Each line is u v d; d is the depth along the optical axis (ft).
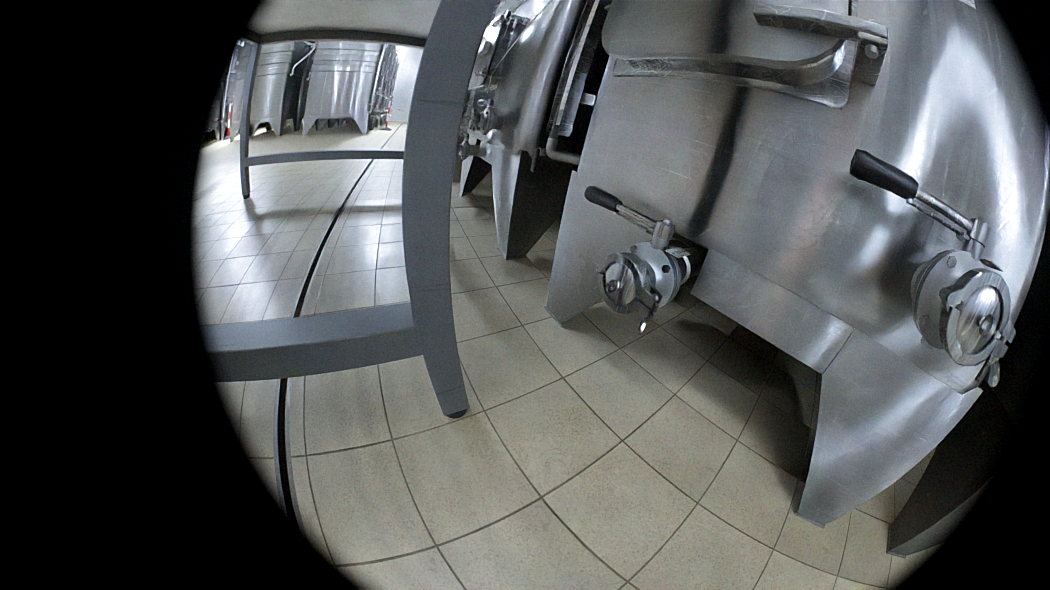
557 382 1.509
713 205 1.094
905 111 0.489
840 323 0.769
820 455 0.744
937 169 0.434
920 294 0.403
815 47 0.545
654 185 1.297
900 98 0.490
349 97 7.287
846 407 0.706
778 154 0.879
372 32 1.878
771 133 0.886
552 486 0.853
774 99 0.851
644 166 1.329
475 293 2.037
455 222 3.170
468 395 1.161
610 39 1.134
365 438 0.576
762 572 0.422
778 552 0.519
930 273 0.380
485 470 0.802
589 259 1.737
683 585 0.421
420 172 0.565
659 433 1.323
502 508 0.655
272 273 0.776
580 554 0.547
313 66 4.391
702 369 1.990
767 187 0.926
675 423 1.419
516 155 2.434
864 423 0.629
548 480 0.878
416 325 0.707
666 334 2.353
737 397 1.732
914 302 0.434
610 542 0.633
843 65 0.614
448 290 0.773
